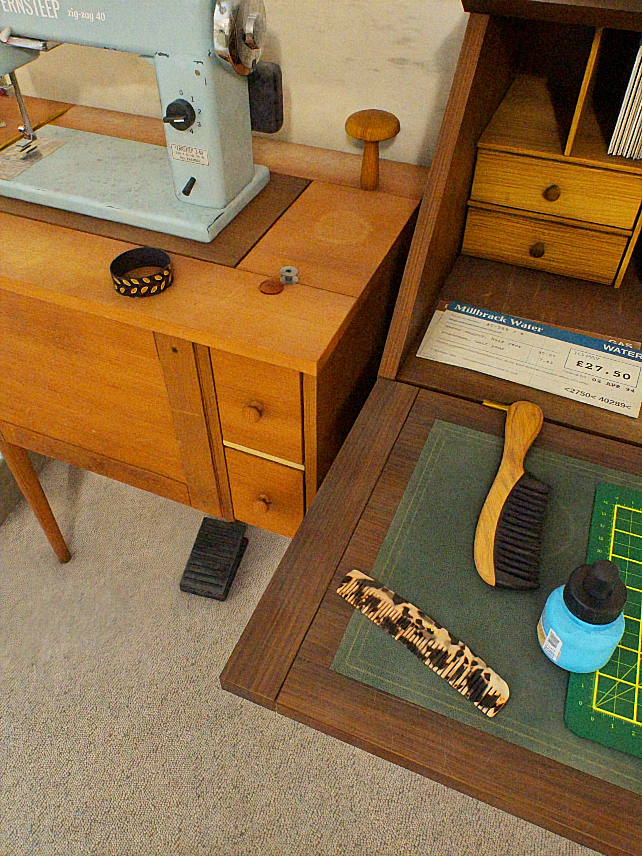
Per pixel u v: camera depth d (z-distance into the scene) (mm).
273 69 815
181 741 1175
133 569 1411
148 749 1167
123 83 1110
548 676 472
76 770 1145
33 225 879
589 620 435
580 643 446
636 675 469
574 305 760
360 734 447
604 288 781
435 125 957
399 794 1115
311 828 1082
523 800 420
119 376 867
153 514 1506
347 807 1102
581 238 756
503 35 702
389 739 445
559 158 711
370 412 648
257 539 1459
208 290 777
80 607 1352
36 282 791
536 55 828
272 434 819
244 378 771
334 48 942
